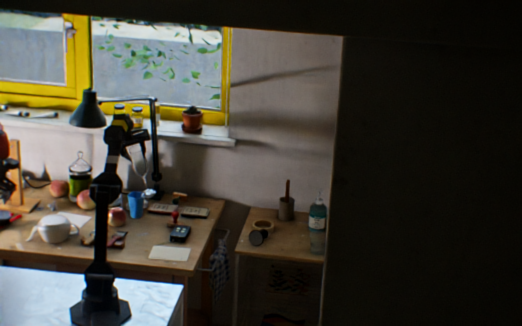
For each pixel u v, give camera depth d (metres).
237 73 3.538
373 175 0.993
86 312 2.853
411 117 0.961
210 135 3.660
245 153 3.665
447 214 0.997
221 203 3.703
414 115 0.959
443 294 1.037
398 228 1.013
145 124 3.751
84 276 2.852
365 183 0.998
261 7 0.829
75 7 0.857
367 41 0.936
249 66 3.519
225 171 3.711
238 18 0.836
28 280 3.094
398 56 0.937
